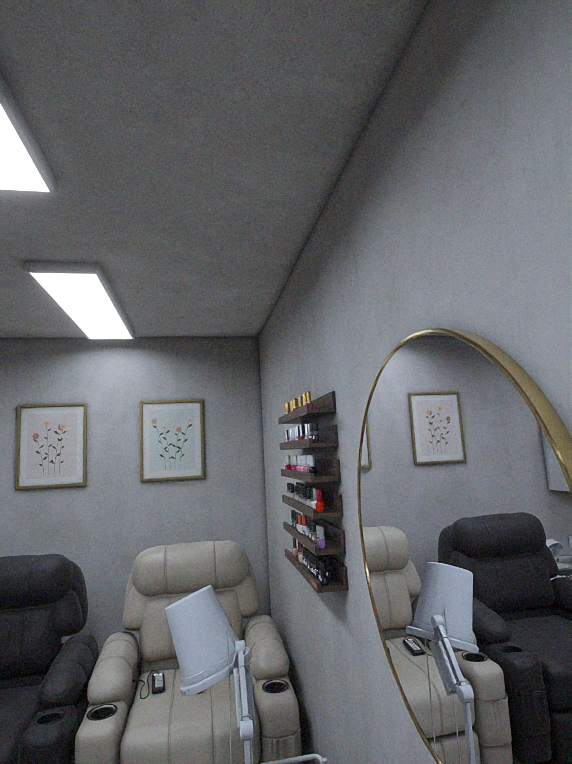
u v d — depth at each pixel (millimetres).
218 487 3280
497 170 724
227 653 1471
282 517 2673
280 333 2599
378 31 983
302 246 1997
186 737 1861
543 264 634
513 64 683
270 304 2755
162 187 1507
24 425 3099
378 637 1259
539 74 633
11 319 2777
